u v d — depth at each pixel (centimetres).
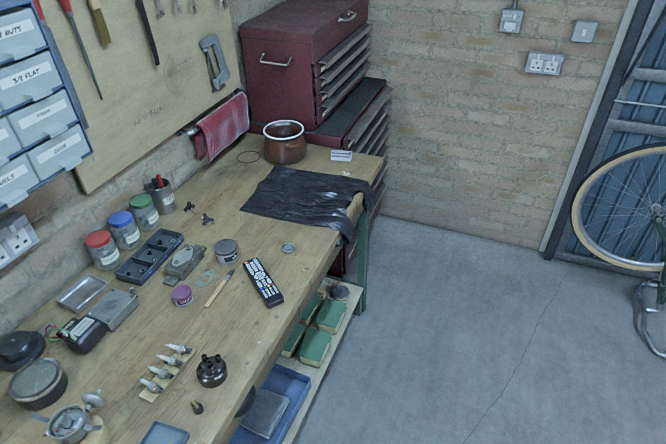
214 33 161.1
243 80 191.0
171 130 151.3
